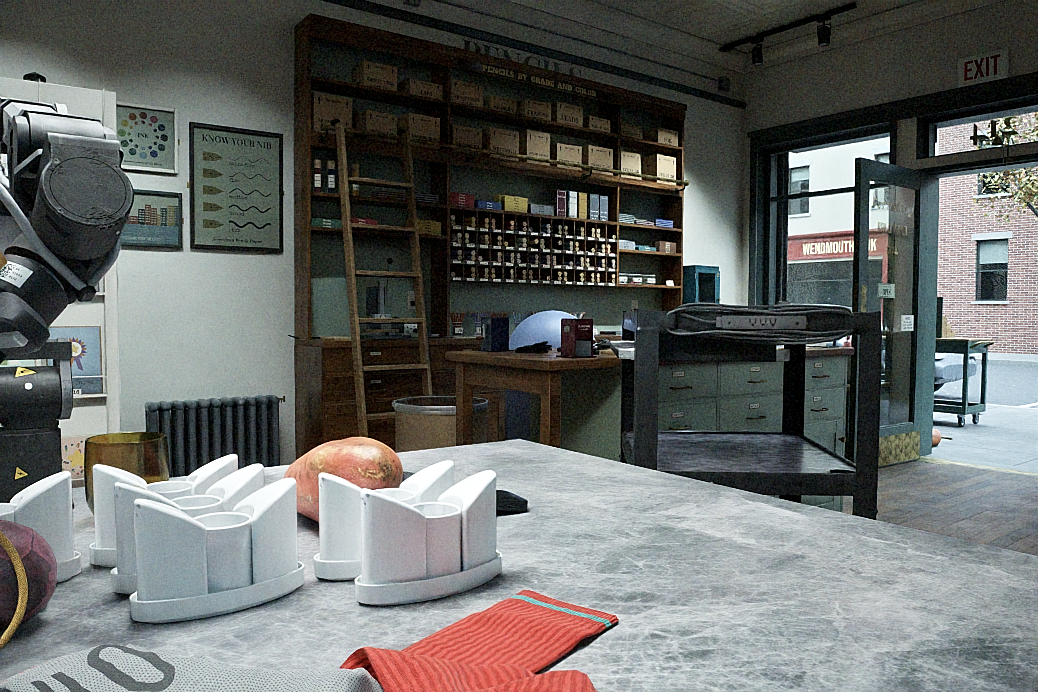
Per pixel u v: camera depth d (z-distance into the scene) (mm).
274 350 4290
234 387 4166
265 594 548
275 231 4254
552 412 2524
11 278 515
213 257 4068
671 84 6065
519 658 455
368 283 4581
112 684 361
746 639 493
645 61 5920
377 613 535
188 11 3926
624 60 5787
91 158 518
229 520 568
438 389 4444
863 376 1755
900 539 712
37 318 496
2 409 767
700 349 1832
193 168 3964
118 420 1867
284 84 4252
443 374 4459
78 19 3622
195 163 3981
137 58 3792
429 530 563
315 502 704
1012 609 536
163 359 3940
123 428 3837
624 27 5726
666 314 1788
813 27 5846
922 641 486
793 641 489
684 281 5970
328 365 4036
